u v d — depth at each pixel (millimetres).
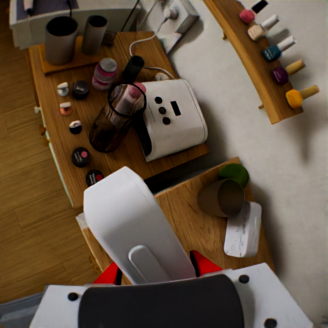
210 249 471
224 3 330
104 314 69
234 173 456
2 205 941
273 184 515
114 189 130
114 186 134
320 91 327
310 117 369
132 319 68
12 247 925
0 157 973
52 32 407
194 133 526
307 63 325
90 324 65
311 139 385
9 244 920
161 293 79
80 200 457
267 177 525
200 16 489
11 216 956
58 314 82
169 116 496
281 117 320
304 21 282
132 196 124
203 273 132
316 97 340
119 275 143
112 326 66
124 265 125
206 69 562
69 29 420
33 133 1084
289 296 81
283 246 542
